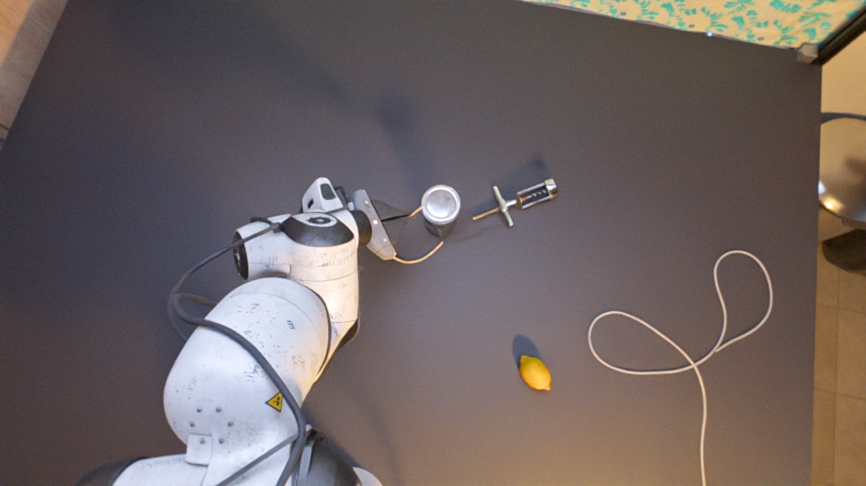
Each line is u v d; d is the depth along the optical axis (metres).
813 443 1.804
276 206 1.124
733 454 1.001
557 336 1.056
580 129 1.170
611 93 1.192
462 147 1.159
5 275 1.086
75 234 1.108
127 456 0.999
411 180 1.139
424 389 1.030
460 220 1.117
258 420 0.387
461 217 1.119
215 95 1.190
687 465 0.996
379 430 1.011
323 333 0.497
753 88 1.196
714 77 1.203
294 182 1.138
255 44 1.223
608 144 1.161
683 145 1.161
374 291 1.079
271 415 0.393
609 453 1.002
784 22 1.152
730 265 1.093
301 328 0.456
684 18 1.201
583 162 1.150
